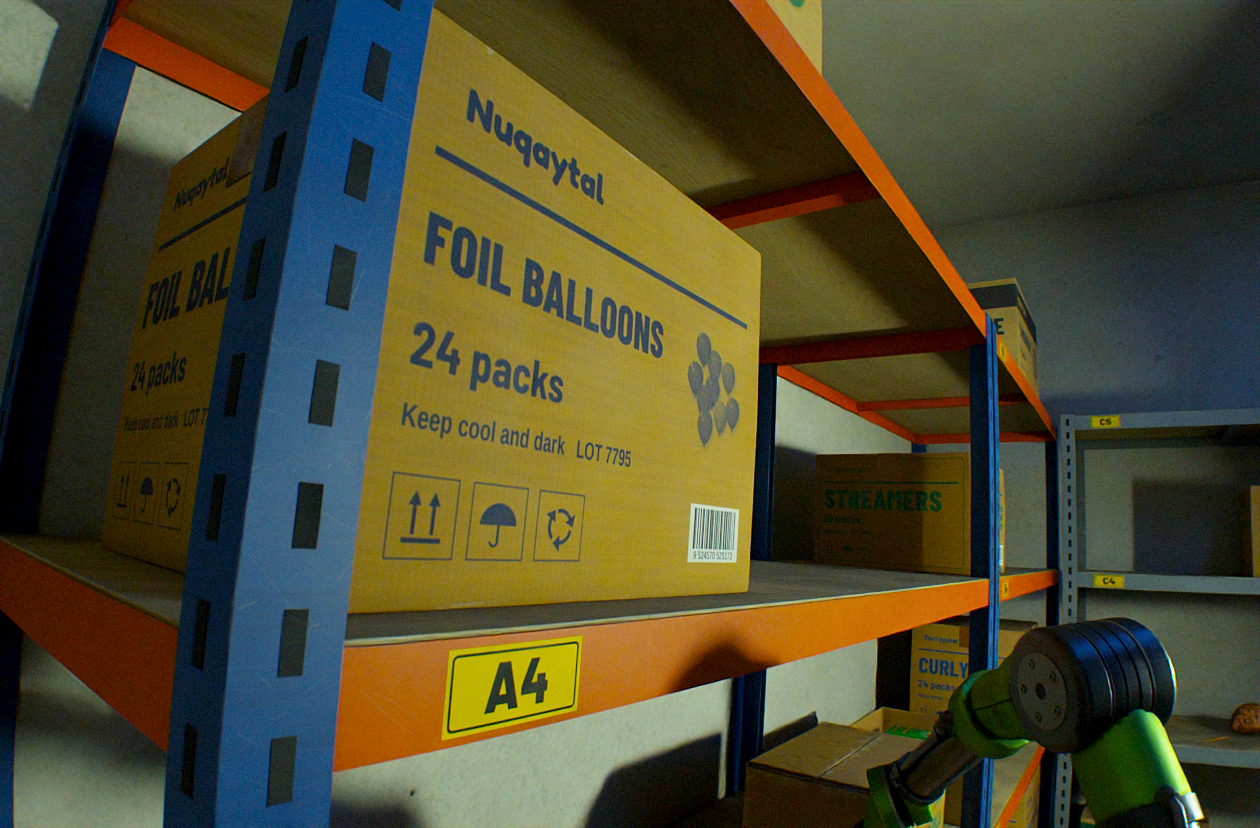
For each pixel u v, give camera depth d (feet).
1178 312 7.154
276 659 0.658
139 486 1.355
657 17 1.747
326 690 0.698
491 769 2.776
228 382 0.711
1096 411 7.511
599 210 1.374
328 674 0.701
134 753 1.755
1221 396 6.781
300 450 0.692
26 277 1.620
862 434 6.541
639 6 1.712
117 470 1.459
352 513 0.735
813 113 2.107
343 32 0.745
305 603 0.687
